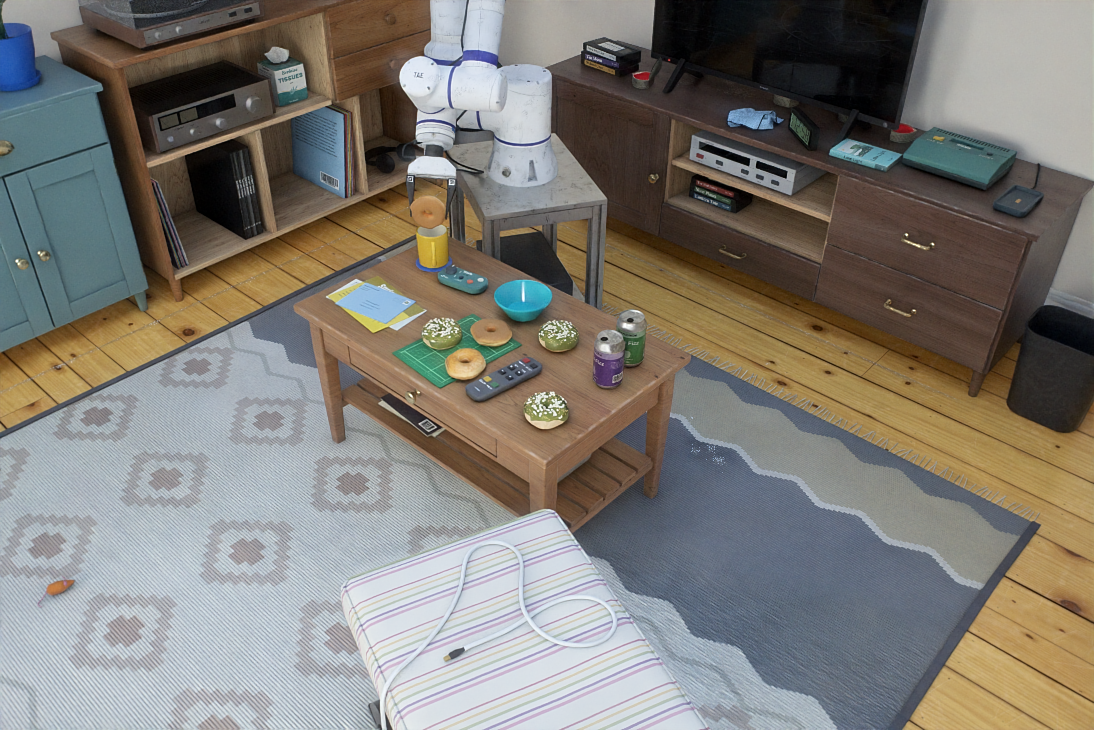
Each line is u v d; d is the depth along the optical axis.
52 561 2.288
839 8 2.778
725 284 3.315
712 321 3.134
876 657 2.088
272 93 3.142
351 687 2.018
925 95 2.967
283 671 2.049
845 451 2.624
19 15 2.831
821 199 2.968
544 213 2.596
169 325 3.093
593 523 2.403
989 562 2.308
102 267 2.953
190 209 3.496
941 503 2.465
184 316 3.134
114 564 2.282
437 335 2.214
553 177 2.719
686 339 3.051
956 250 2.626
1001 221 2.518
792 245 3.031
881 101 2.816
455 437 2.440
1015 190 2.642
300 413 2.736
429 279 2.481
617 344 2.053
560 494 2.297
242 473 2.536
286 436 2.657
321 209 3.502
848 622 2.163
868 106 2.850
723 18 3.051
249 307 3.179
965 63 2.843
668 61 3.267
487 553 1.781
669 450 2.623
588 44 3.379
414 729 1.495
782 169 2.948
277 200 3.556
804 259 2.983
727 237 3.146
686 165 3.160
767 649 2.103
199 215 3.460
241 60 3.404
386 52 3.377
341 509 2.435
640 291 3.275
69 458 2.577
